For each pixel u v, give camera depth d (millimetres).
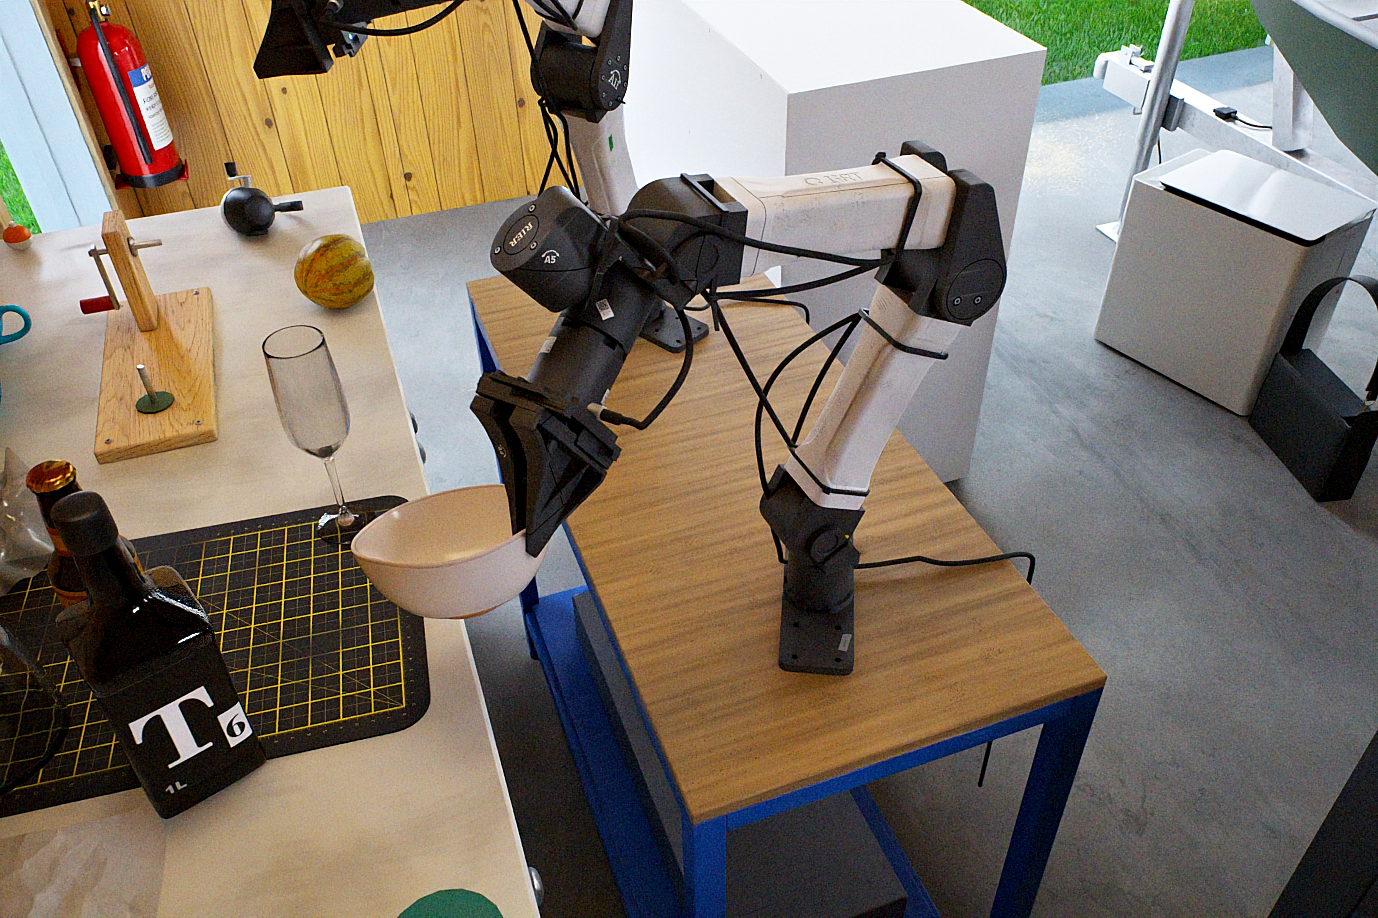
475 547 901
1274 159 2799
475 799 861
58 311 1434
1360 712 1974
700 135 2191
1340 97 2111
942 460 2398
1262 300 2458
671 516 1214
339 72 3206
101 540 730
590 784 1737
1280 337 2487
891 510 1213
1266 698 2001
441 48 3259
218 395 1284
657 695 1026
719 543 1179
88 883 817
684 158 2319
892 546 1169
